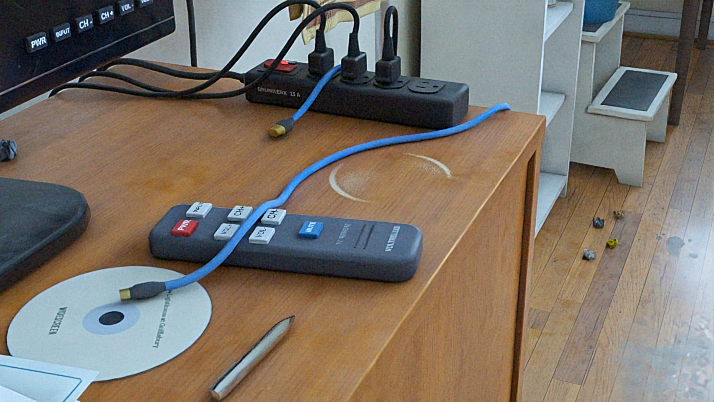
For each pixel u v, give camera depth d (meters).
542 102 2.264
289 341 0.515
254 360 0.489
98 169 0.730
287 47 0.797
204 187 0.696
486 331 0.781
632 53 3.542
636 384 1.736
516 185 0.790
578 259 2.156
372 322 0.530
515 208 0.802
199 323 0.530
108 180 0.711
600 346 1.847
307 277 0.576
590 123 2.483
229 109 0.844
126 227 0.641
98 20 0.708
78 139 0.787
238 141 0.776
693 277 2.074
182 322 0.531
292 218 0.608
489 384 0.831
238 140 0.778
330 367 0.493
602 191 2.475
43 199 0.644
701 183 2.506
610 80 2.637
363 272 0.566
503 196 0.713
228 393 0.470
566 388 1.730
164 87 0.902
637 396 1.705
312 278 0.575
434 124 0.784
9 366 0.364
